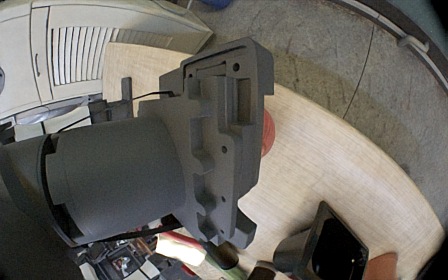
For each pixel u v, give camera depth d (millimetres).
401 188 64
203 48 1025
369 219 98
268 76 51
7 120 307
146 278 341
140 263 2419
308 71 665
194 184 54
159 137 58
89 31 388
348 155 119
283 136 167
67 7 212
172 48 831
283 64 743
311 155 149
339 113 611
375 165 95
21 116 440
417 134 238
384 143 438
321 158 141
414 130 257
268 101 167
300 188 165
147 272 359
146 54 294
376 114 454
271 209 200
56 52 330
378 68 378
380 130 450
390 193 77
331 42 523
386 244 64
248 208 227
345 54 494
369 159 100
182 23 678
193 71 69
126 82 367
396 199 68
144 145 53
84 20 321
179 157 59
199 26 766
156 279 2167
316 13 505
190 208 61
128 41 595
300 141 154
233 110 51
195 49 968
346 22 413
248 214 231
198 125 51
